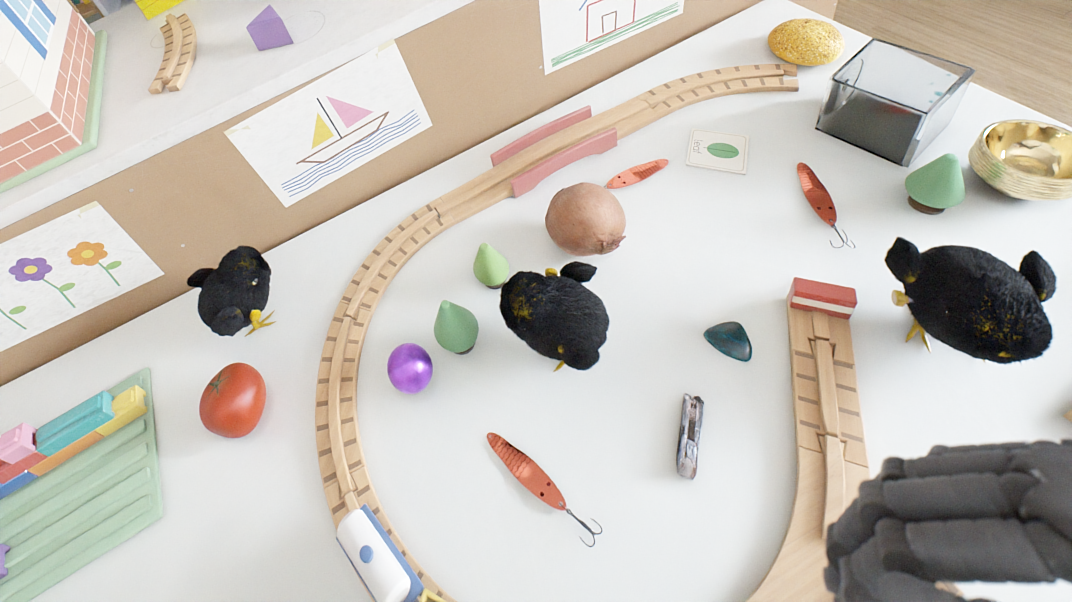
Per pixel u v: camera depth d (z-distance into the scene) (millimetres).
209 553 475
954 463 199
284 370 575
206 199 640
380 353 558
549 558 407
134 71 689
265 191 664
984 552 168
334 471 484
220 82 610
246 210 670
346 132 656
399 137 689
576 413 469
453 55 648
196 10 764
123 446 561
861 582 189
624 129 655
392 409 515
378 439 500
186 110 590
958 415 398
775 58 678
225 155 616
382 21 602
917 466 206
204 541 483
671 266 534
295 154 648
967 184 508
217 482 515
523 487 443
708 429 435
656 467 427
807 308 461
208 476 521
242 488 505
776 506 392
